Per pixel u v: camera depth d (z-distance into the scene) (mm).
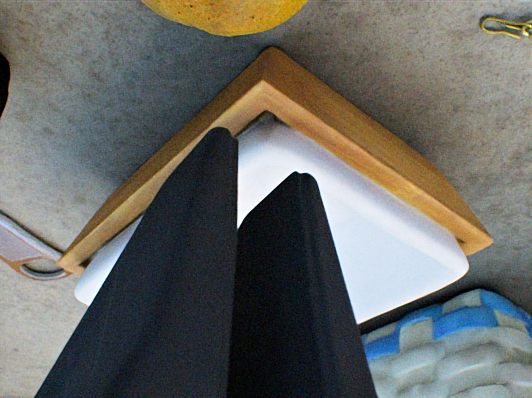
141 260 59
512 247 255
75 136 216
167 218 58
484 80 183
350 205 157
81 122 210
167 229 57
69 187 241
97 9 171
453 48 174
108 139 216
